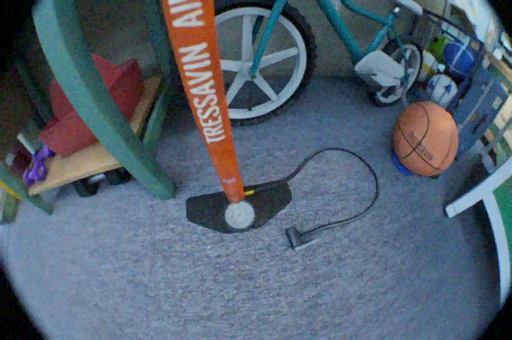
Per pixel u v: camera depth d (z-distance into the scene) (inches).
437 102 19.61
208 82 4.82
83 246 10.38
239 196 12.76
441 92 17.51
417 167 12.90
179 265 11.47
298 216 14.39
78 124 8.56
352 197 15.36
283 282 11.06
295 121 21.75
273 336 8.21
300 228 13.74
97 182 15.26
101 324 5.54
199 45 3.68
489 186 5.62
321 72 29.72
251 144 19.25
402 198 14.96
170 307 9.07
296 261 12.07
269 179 16.61
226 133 7.18
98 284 8.42
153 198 15.01
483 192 6.52
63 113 9.36
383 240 12.47
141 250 11.75
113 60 15.37
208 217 13.68
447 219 12.42
